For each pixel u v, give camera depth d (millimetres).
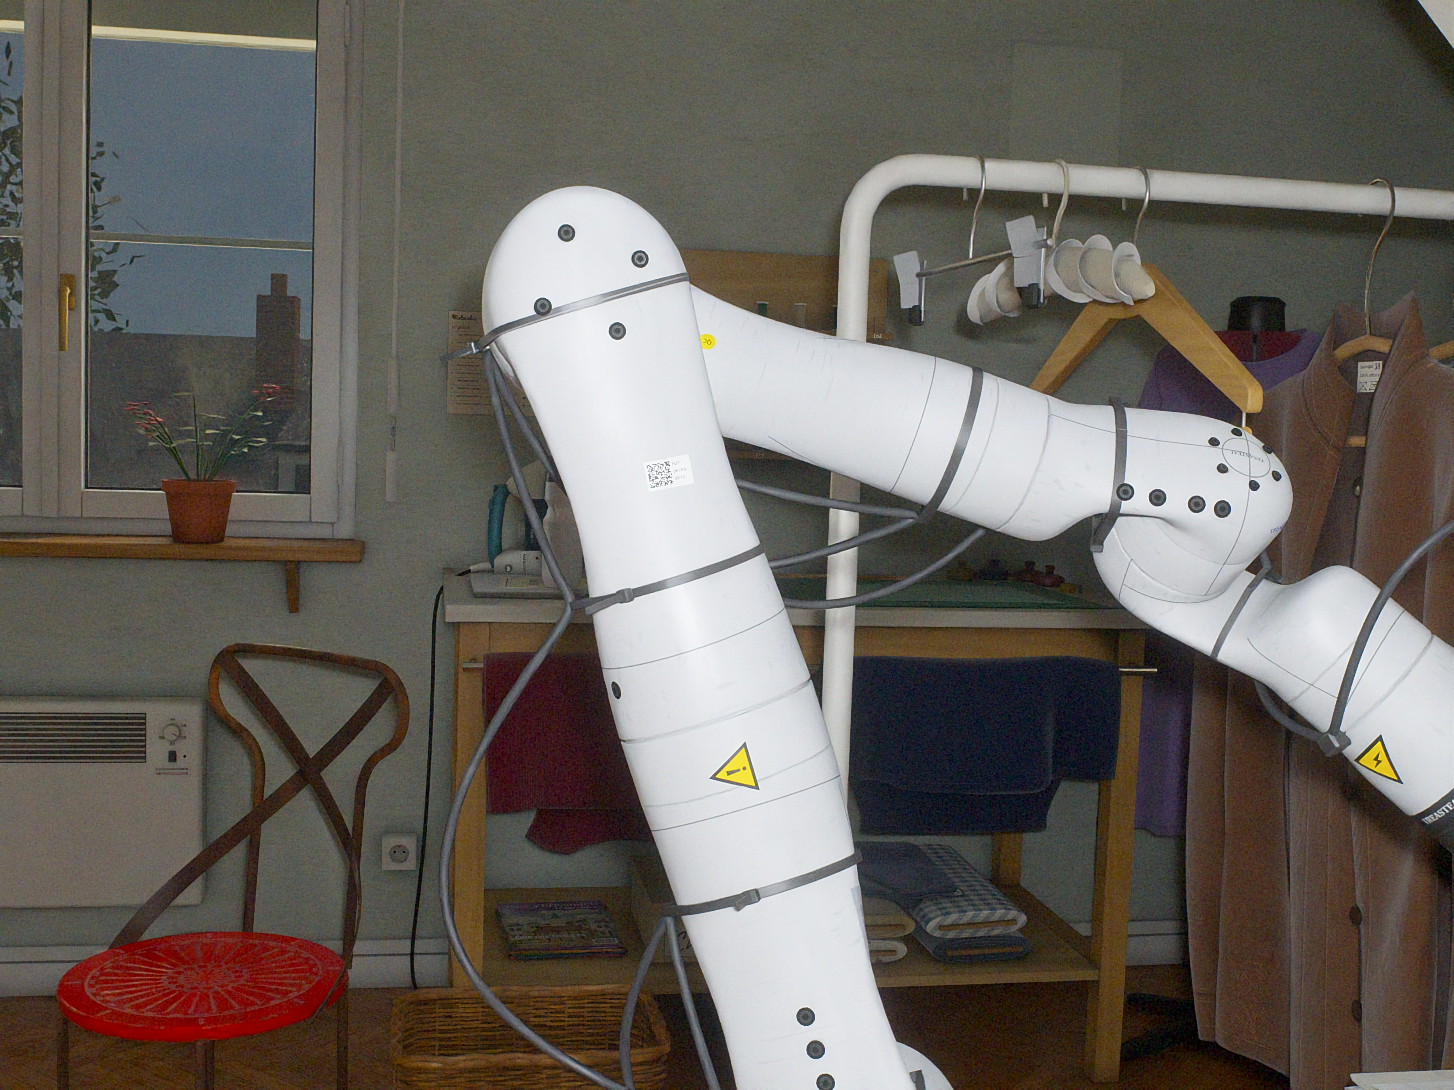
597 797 2739
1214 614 791
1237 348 3093
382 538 3349
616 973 2932
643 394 695
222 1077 2939
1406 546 1300
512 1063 2415
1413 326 1309
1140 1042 3175
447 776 3417
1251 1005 1543
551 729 2720
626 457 695
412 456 3345
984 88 3491
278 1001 2115
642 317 696
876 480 766
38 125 3170
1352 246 3677
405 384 3330
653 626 700
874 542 3538
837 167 3449
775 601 724
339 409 3324
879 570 3545
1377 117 3660
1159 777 3144
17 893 3190
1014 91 3503
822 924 704
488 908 3286
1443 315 3733
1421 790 738
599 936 3074
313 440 3318
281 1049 3078
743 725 699
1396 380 1313
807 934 702
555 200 695
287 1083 2925
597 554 704
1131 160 3565
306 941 2353
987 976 2997
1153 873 3727
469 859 2800
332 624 3346
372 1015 3268
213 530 3160
